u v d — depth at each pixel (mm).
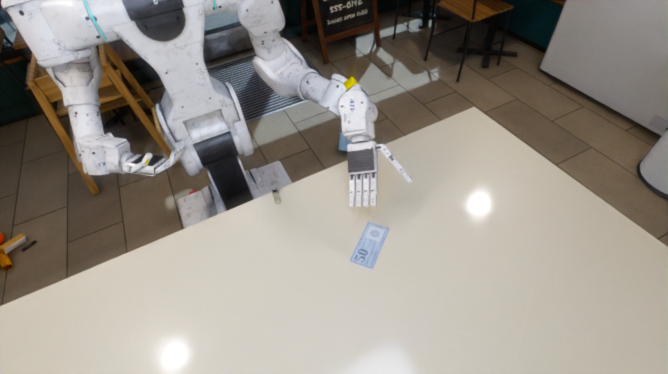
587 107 2454
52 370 793
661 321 771
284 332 812
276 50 1072
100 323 857
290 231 994
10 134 2718
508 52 2943
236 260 945
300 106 2694
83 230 2053
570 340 759
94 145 954
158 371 776
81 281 936
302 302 856
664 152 1855
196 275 924
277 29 951
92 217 2113
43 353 819
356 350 776
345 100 925
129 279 930
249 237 991
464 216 986
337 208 1036
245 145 1125
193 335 822
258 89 2885
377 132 2435
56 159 2486
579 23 2340
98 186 2281
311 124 2542
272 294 875
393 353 766
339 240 964
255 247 968
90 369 789
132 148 2507
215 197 1587
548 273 861
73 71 1003
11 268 1915
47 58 750
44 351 822
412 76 2853
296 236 982
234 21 3767
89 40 745
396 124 2477
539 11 2800
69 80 1002
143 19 753
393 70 2931
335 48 3237
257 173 1690
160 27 775
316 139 2432
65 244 1996
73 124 1017
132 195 2208
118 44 2573
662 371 709
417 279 874
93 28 728
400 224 984
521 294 831
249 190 1246
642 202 1910
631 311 789
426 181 1080
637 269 851
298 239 975
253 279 905
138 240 1978
